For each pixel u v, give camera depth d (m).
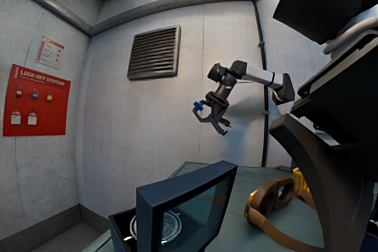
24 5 0.435
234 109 0.703
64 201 0.877
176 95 0.794
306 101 0.060
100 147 0.948
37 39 0.605
